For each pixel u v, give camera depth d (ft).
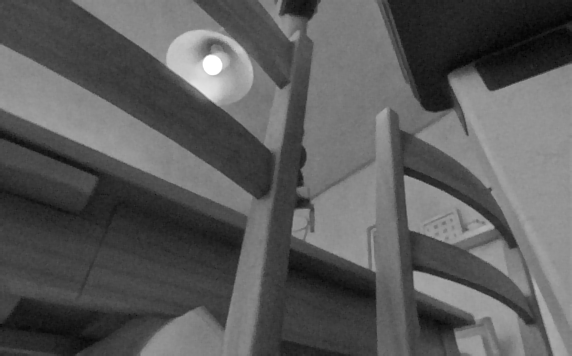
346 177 9.296
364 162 8.819
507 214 0.861
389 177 1.339
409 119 7.657
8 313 2.024
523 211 0.735
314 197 10.057
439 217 6.489
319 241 9.018
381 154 1.432
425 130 7.802
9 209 1.024
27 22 0.567
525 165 0.789
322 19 5.898
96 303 1.102
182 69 4.172
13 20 0.552
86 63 0.609
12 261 0.968
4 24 0.539
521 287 1.863
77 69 0.602
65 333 2.755
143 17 5.905
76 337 2.405
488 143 0.869
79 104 7.425
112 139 8.261
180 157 8.746
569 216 0.686
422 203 7.004
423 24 0.976
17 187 1.033
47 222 1.074
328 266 1.690
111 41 0.675
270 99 7.262
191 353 1.029
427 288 6.132
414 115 7.564
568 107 0.815
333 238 8.644
